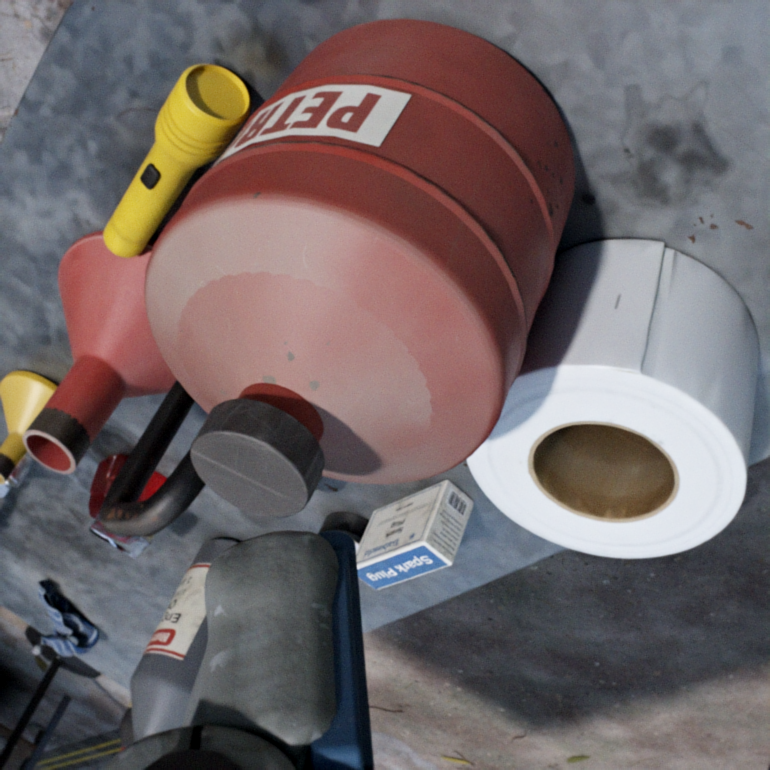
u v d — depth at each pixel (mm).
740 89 455
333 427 406
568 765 2761
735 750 2404
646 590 2025
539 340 505
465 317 384
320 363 390
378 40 466
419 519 733
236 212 384
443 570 835
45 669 3724
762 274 525
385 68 443
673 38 449
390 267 374
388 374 393
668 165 499
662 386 465
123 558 1029
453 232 389
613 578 2032
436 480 750
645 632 2137
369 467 446
